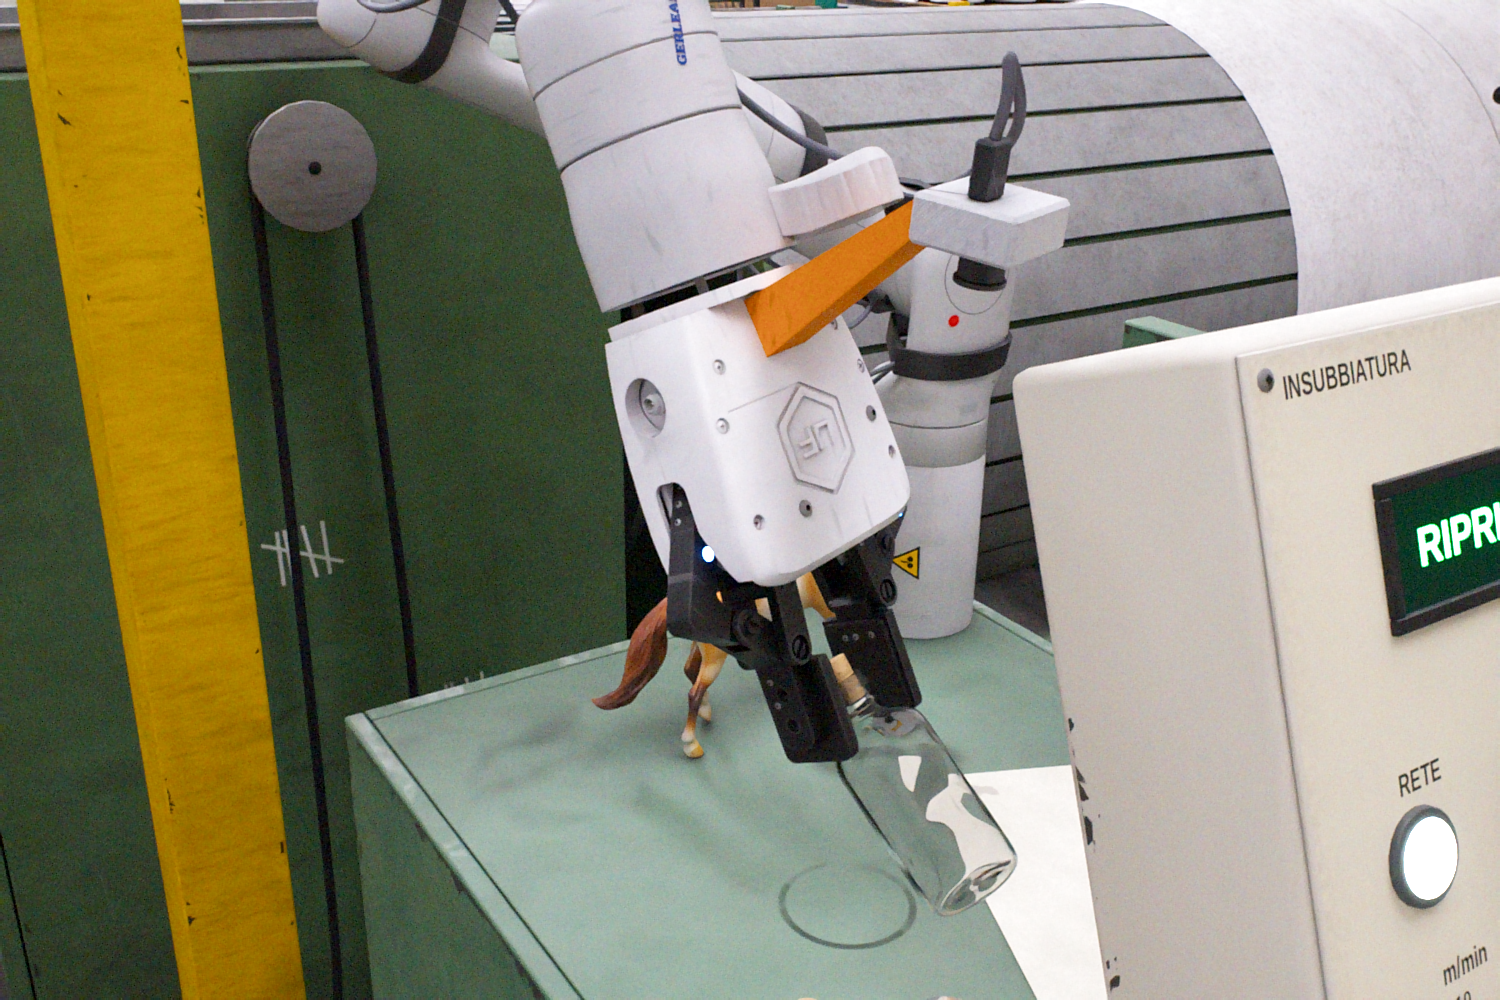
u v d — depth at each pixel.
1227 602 0.398
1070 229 2.084
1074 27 2.352
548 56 0.488
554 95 0.492
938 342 1.016
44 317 1.289
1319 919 0.398
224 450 1.087
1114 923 0.464
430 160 1.433
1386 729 0.413
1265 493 0.388
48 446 1.327
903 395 1.039
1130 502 0.422
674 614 0.491
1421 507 0.421
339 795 1.615
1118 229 2.130
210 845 1.188
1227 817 0.414
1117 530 0.429
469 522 1.591
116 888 1.507
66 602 1.382
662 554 0.509
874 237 0.455
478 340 1.525
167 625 1.107
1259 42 2.452
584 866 0.840
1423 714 0.422
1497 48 2.715
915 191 1.046
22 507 1.332
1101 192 2.128
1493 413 0.441
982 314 1.024
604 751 0.956
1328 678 0.400
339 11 0.757
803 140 0.568
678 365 0.482
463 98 0.812
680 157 0.484
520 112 0.821
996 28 2.267
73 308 1.048
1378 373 0.413
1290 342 0.397
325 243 1.404
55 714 1.412
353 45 0.771
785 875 0.835
